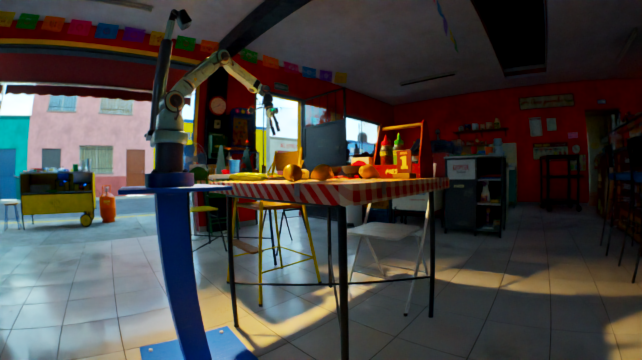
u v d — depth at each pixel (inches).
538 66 155.51
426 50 141.78
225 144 127.61
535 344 29.95
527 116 185.01
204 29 107.80
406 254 89.53
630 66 99.78
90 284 47.61
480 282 59.23
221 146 70.24
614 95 129.10
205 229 127.26
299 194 26.10
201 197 126.45
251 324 44.44
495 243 92.52
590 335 26.25
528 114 184.27
